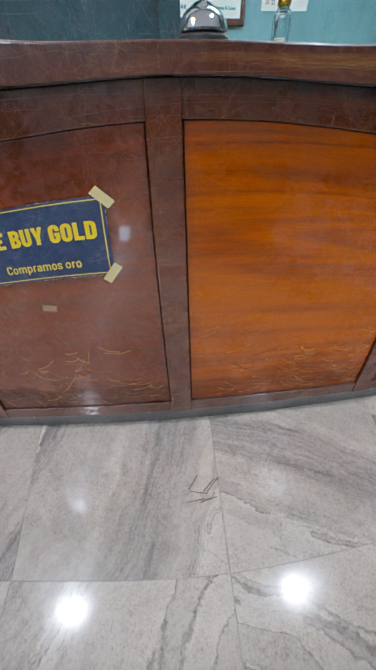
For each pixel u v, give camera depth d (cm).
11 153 43.9
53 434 101.6
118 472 92.5
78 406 93.3
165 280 64.8
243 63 36.4
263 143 47.8
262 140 47.4
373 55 36.5
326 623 60.8
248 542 76.7
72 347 76.4
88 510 83.1
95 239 57.5
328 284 70.2
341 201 55.9
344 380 97.4
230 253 62.9
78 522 80.2
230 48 35.0
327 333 81.4
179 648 58.4
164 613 63.6
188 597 66.4
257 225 58.9
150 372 85.4
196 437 101.8
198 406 97.4
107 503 85.0
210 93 41.0
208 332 77.3
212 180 52.1
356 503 82.4
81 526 79.4
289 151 48.9
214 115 43.6
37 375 82.3
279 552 74.1
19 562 70.5
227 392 94.8
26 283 62.3
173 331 74.7
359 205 56.5
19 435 100.5
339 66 37.1
